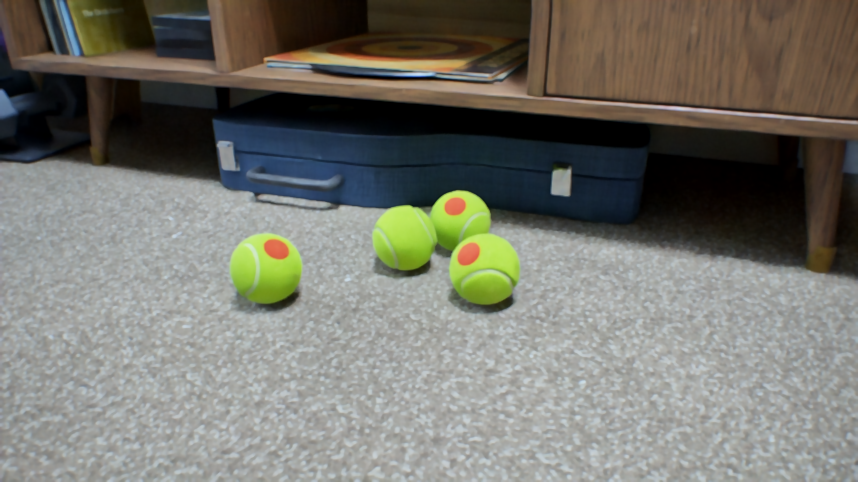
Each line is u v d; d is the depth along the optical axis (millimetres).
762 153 973
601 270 663
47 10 920
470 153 793
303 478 405
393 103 941
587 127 811
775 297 610
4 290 631
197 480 404
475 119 852
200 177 938
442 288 630
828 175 618
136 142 1110
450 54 843
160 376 503
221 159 859
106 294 622
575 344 540
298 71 799
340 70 754
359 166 802
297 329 564
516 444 432
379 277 651
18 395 482
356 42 955
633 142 748
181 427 449
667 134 1014
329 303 604
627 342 542
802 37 548
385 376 501
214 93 1320
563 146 752
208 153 1048
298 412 463
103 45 945
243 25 801
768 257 688
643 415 458
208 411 464
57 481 404
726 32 568
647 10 585
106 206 835
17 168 983
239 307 599
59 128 1201
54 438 439
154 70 832
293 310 593
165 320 578
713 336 550
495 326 566
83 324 573
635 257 690
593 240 730
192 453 426
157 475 408
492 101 676
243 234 751
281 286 577
